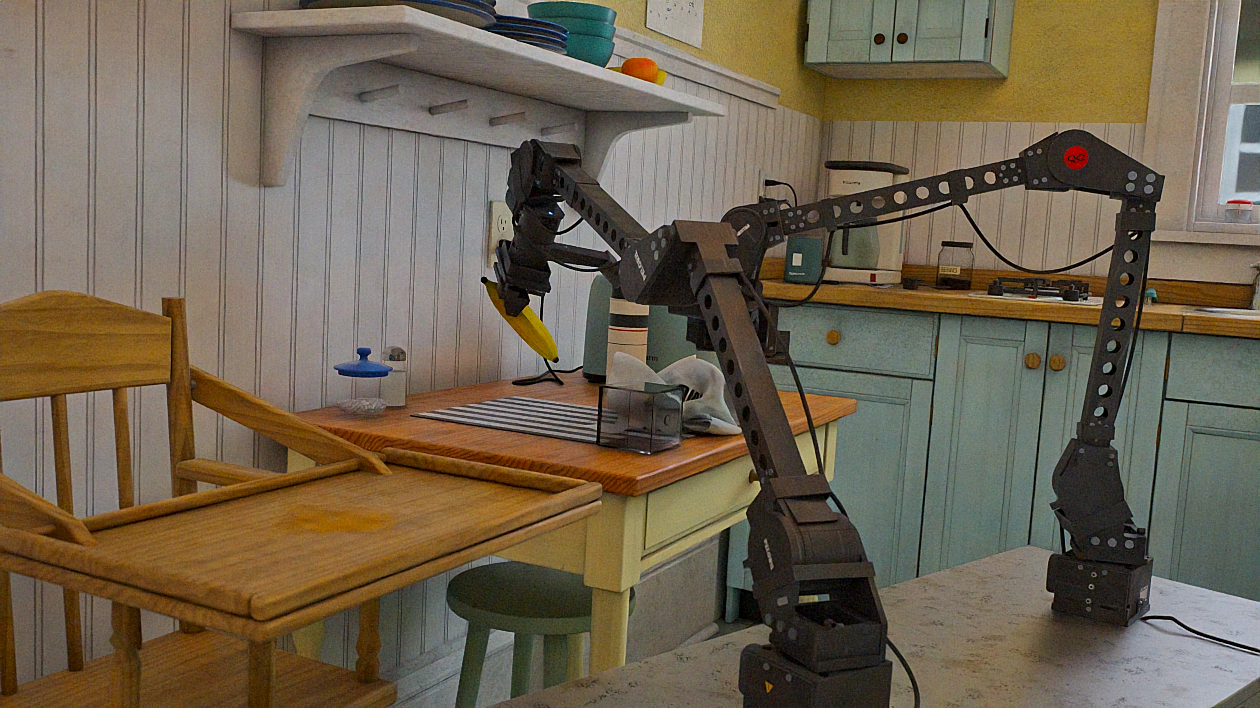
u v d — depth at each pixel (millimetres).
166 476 1433
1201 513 2554
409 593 1898
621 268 1322
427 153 1824
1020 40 3220
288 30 1437
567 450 1420
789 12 3154
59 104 1254
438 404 1717
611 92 1891
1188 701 1147
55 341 1114
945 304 2727
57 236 1268
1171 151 3055
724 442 1538
